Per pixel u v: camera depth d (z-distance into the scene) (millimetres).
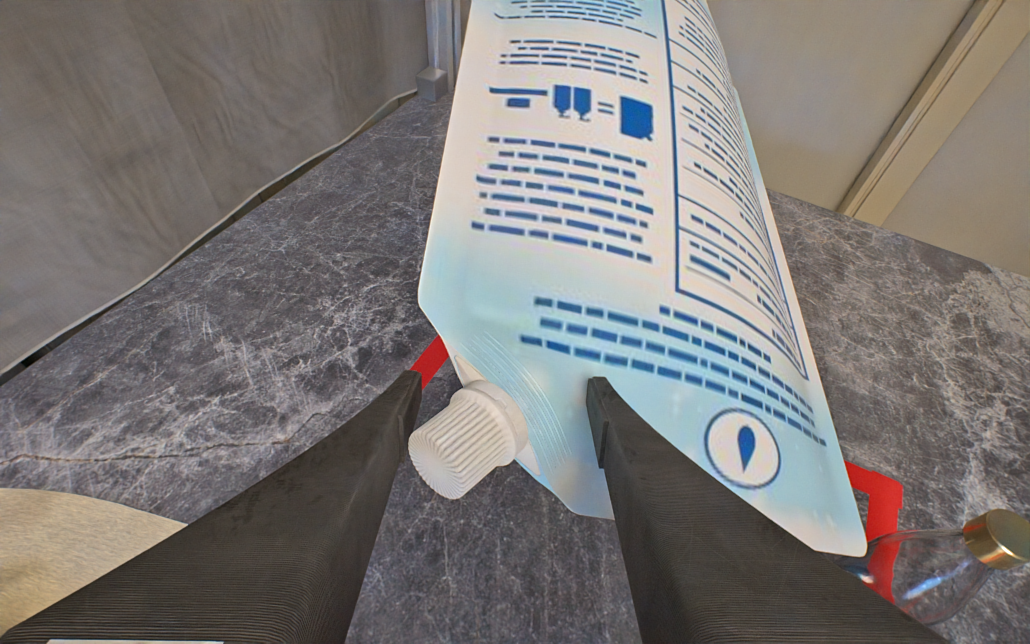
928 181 1060
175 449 471
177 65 536
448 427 116
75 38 447
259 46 611
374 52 788
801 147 1200
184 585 64
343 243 653
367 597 409
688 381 163
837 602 66
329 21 677
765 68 1124
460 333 136
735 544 76
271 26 613
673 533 78
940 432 548
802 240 729
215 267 611
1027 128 934
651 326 161
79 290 532
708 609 64
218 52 572
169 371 520
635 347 156
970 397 580
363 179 737
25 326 505
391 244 659
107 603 61
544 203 164
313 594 66
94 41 461
